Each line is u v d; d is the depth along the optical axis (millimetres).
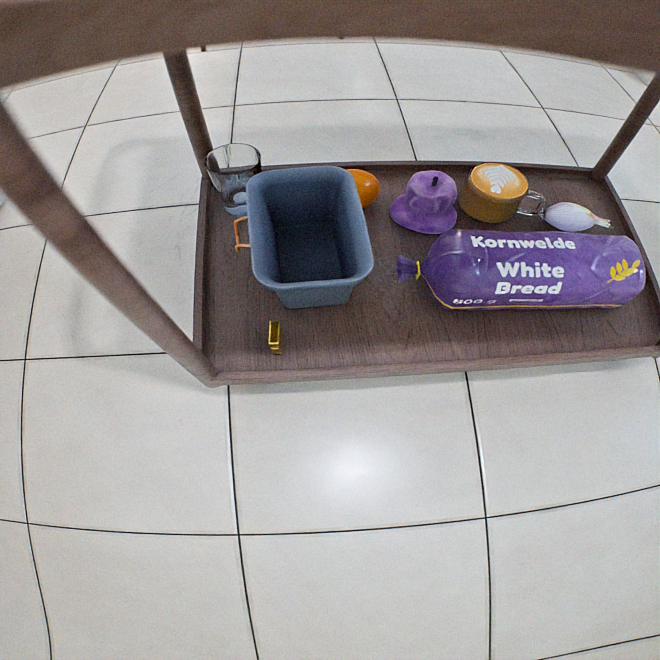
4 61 128
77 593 672
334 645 651
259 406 810
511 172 740
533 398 816
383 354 713
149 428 794
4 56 126
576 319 736
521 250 640
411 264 683
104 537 719
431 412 807
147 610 668
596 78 1192
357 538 729
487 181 731
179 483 760
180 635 651
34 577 677
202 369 620
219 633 656
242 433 793
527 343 720
